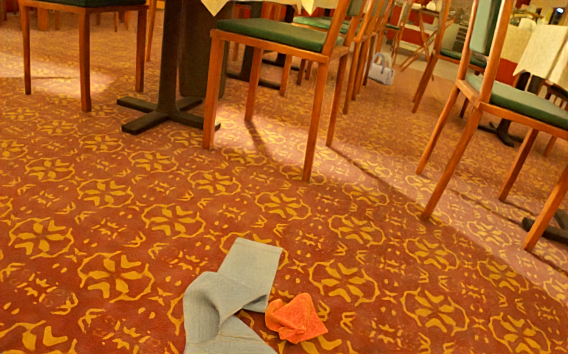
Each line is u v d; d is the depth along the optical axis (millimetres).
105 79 1815
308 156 1210
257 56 1498
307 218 1070
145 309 666
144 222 893
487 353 734
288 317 705
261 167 1291
